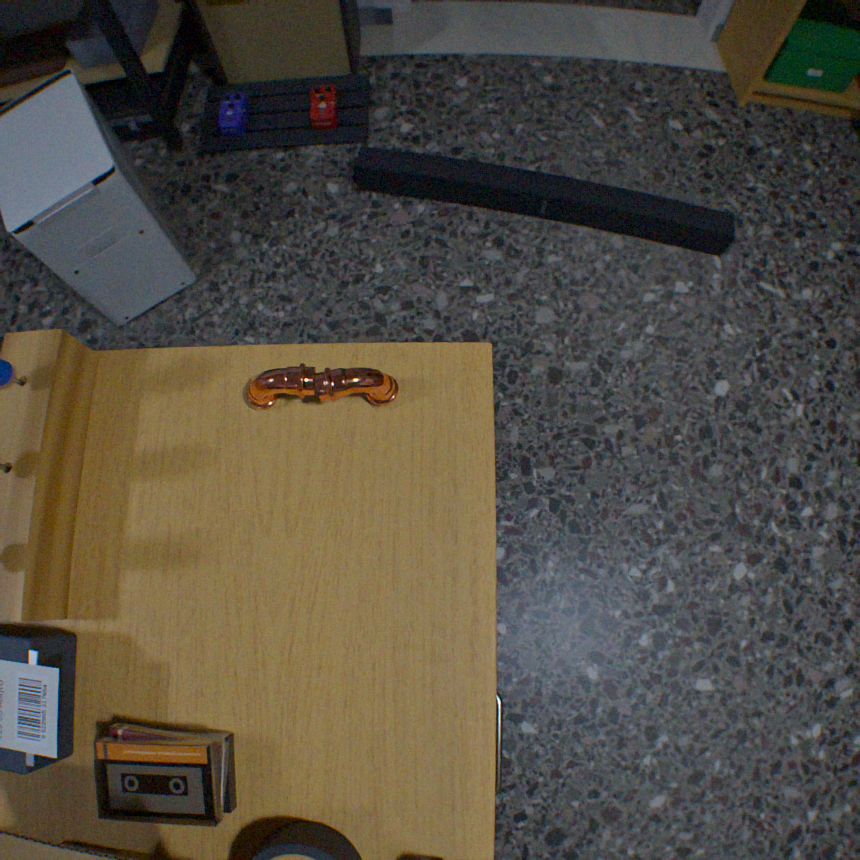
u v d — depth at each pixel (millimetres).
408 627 488
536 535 1251
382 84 1585
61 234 1043
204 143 1523
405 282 1411
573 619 1204
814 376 1316
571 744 1140
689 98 1546
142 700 478
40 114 1035
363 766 460
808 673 1146
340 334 1383
